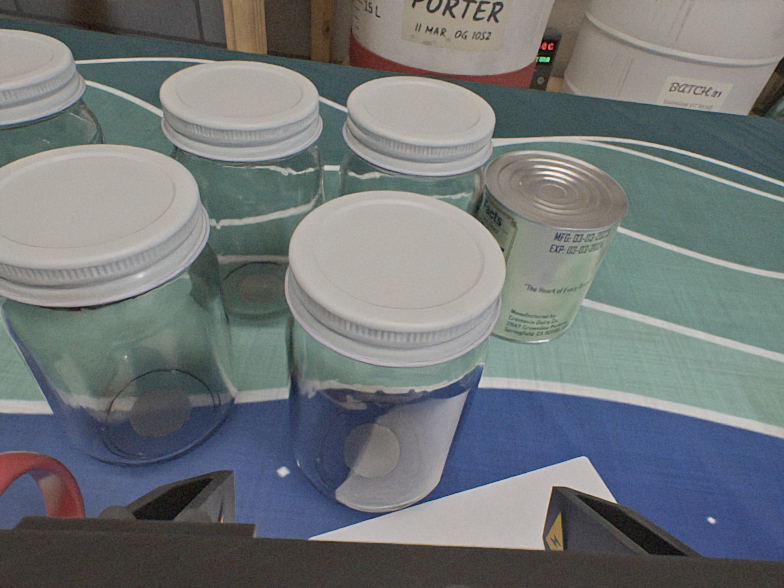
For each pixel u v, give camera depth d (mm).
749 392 324
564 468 274
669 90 775
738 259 423
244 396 287
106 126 475
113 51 592
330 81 593
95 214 179
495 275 175
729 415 310
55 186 188
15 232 168
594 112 601
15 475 164
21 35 274
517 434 287
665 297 381
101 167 199
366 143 248
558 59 1250
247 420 277
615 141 553
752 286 400
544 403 303
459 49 771
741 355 346
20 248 162
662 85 778
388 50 805
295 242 177
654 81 779
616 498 266
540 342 335
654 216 457
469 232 191
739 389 325
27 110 246
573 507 106
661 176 509
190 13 1278
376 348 163
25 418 266
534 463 275
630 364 331
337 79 598
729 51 734
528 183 306
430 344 161
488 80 813
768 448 296
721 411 312
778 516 268
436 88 281
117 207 183
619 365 330
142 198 188
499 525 249
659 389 319
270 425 276
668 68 763
